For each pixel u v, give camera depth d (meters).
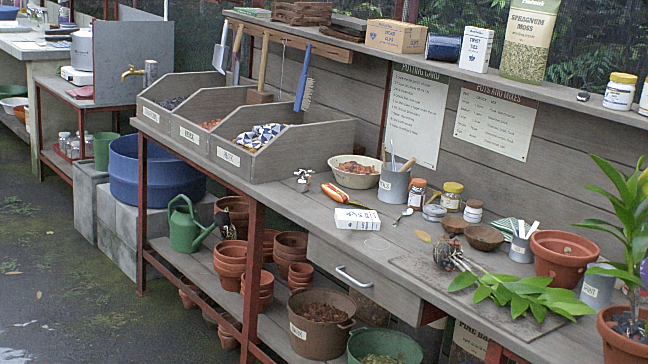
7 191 4.237
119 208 3.336
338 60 2.501
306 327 2.347
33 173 4.557
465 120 2.309
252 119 2.602
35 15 5.210
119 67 3.746
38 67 4.278
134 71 3.625
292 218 2.133
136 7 4.342
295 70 2.994
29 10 5.192
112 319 3.006
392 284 1.839
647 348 1.350
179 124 2.665
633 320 1.434
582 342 1.561
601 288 1.677
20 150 4.975
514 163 2.188
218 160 2.476
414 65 2.217
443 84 2.359
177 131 2.687
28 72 4.319
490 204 2.286
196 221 3.062
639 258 1.407
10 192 4.227
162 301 3.189
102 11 4.843
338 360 2.417
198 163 2.546
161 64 3.902
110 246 3.503
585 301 1.708
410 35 2.307
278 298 2.786
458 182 2.378
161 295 3.239
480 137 2.271
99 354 2.758
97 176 3.545
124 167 3.241
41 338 2.823
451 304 1.672
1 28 4.668
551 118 2.062
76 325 2.936
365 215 2.081
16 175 4.506
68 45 4.410
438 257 1.807
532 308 1.606
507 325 1.583
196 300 2.798
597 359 1.500
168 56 3.914
